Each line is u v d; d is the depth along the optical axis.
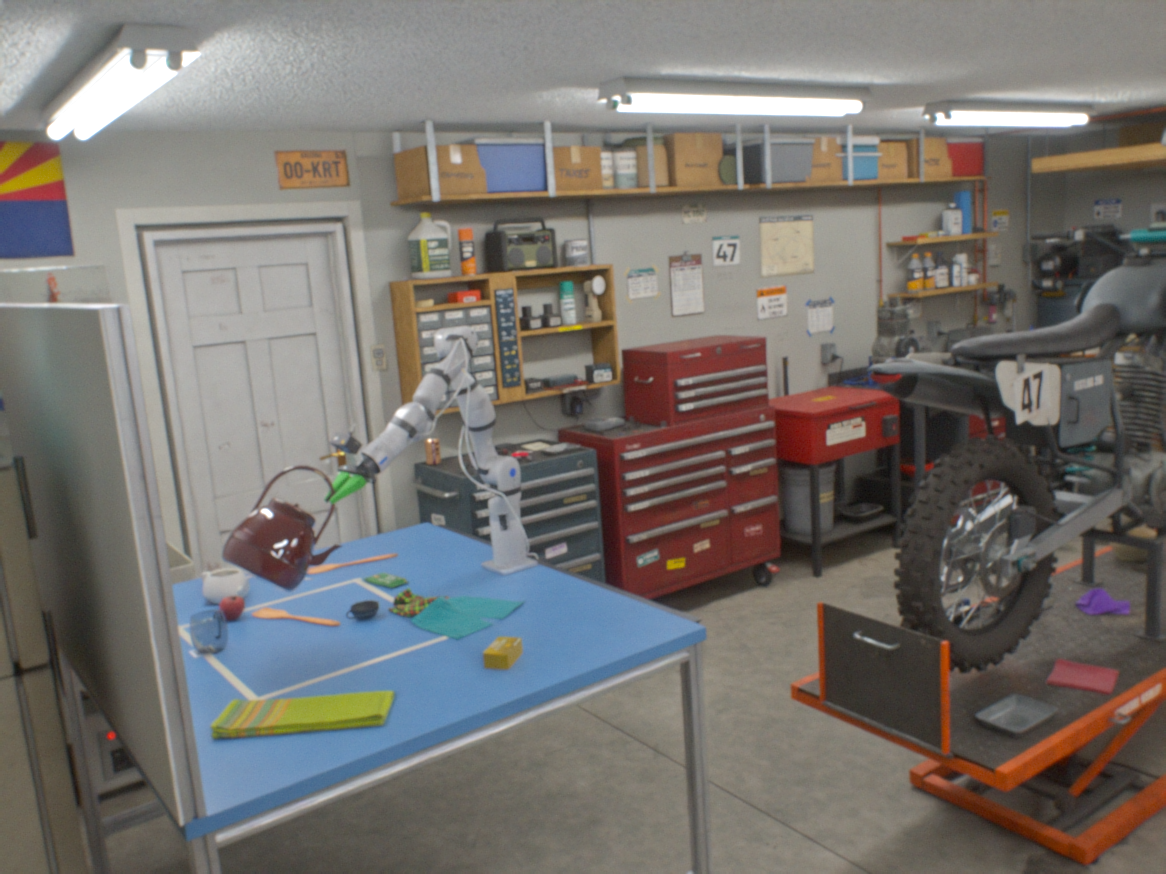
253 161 3.979
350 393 4.375
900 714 2.647
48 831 2.002
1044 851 2.934
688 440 4.797
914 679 2.590
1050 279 6.888
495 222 4.511
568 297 4.785
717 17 2.527
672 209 5.235
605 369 4.867
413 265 4.322
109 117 2.829
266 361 4.179
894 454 5.646
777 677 4.201
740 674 4.255
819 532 5.333
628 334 5.157
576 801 3.373
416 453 4.532
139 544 1.660
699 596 5.217
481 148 4.167
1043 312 7.063
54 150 3.577
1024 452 2.871
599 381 4.854
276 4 2.101
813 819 3.172
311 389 4.318
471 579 2.962
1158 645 3.085
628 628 2.496
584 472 4.449
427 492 4.278
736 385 4.943
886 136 6.142
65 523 2.247
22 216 3.528
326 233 4.237
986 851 2.952
